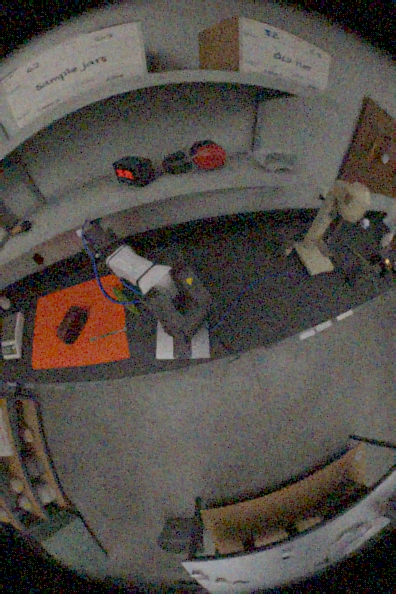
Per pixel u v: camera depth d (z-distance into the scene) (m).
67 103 0.129
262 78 0.157
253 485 0.892
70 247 0.736
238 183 0.431
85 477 0.879
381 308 1.542
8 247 0.386
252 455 1.052
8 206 0.389
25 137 0.139
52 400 1.264
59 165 0.385
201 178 0.421
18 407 1.062
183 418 1.249
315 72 0.114
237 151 0.535
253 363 1.434
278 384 1.331
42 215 0.434
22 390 1.266
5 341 0.605
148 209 0.705
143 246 0.872
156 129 0.404
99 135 0.357
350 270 0.779
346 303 0.695
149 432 1.188
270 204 0.820
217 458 1.064
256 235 0.896
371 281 0.741
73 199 0.443
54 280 0.840
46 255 0.711
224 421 1.223
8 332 0.614
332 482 0.624
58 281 0.834
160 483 0.938
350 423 1.031
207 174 0.432
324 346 1.438
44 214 0.434
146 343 0.669
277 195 0.769
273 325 0.677
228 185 0.433
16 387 1.209
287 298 0.726
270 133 0.463
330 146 0.489
